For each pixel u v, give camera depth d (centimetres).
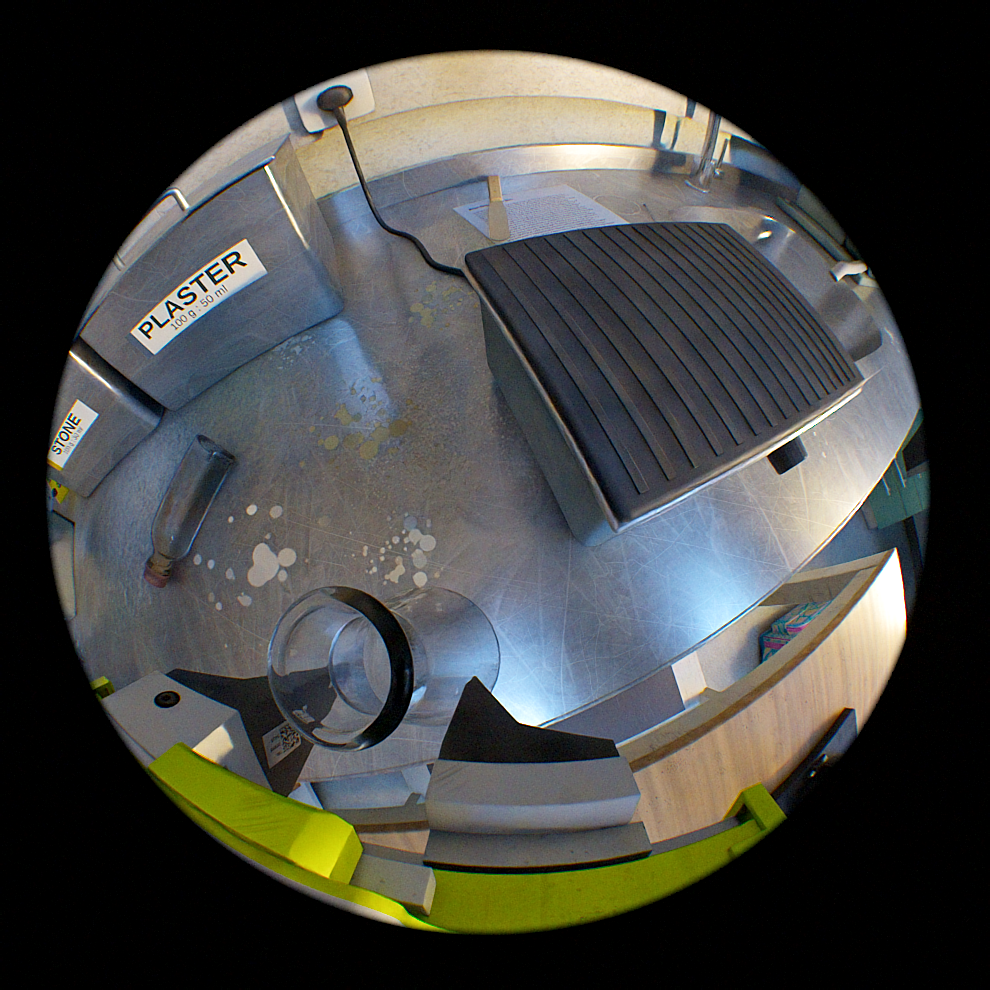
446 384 24.7
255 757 5.5
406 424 23.8
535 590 19.7
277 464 23.8
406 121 25.3
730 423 10.7
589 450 11.0
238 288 20.3
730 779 16.4
